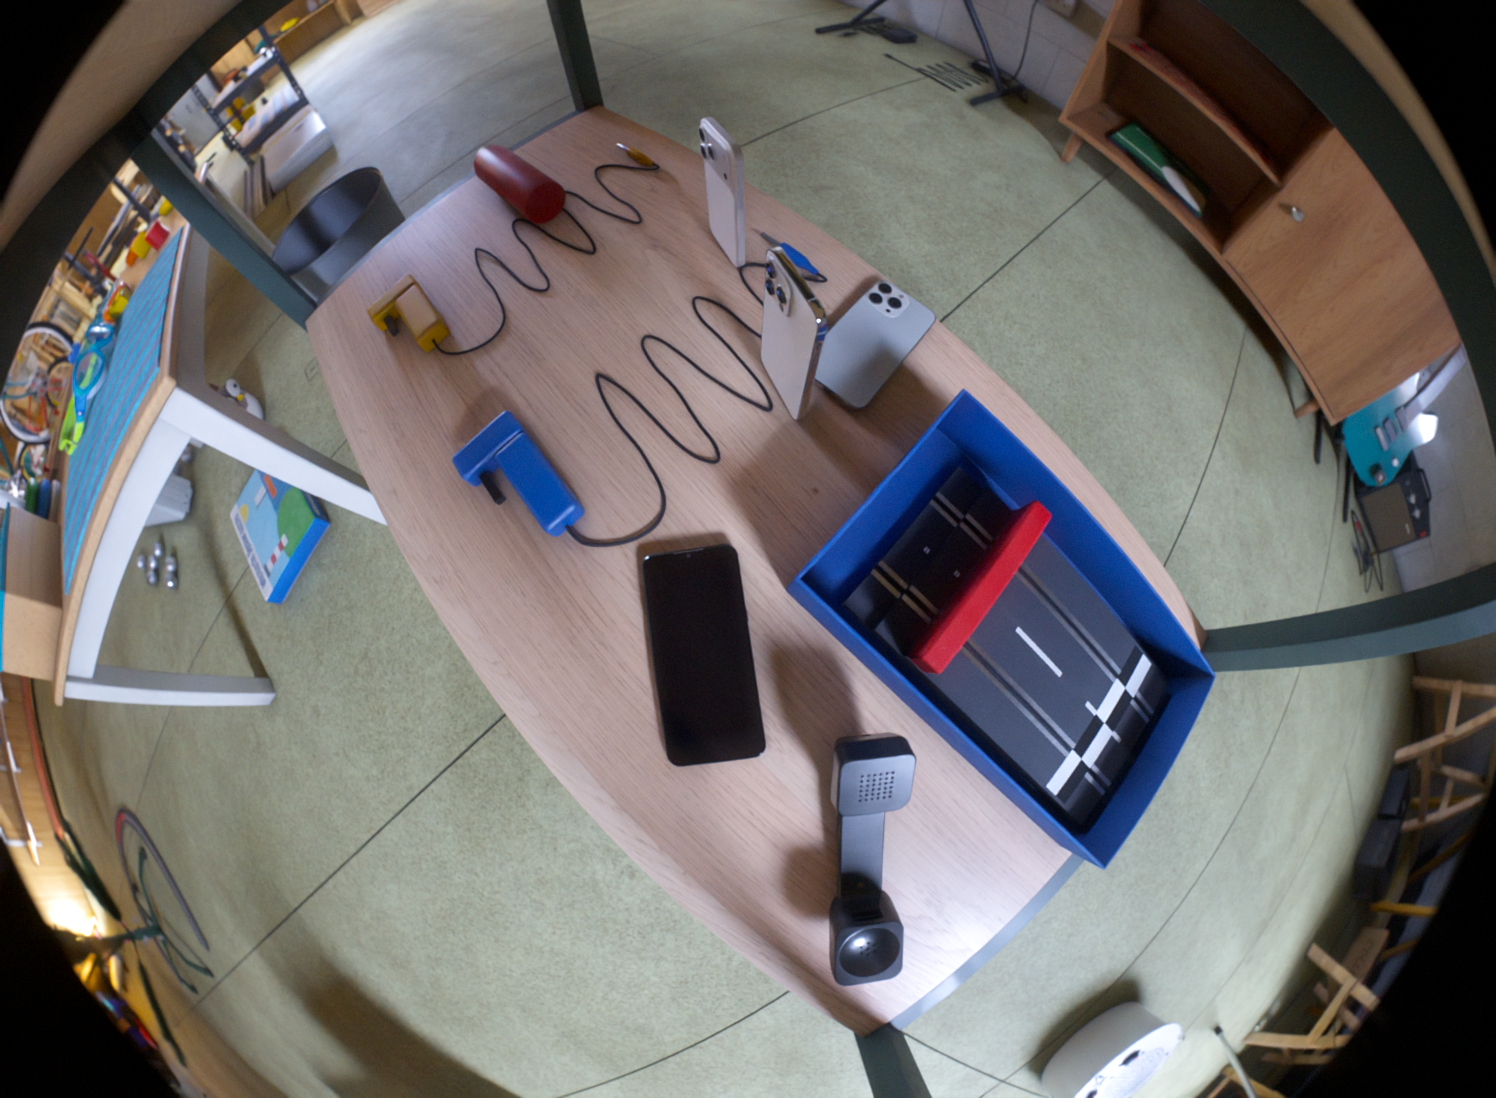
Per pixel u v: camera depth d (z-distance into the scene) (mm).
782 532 393
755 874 325
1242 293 847
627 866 564
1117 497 688
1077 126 790
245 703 537
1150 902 496
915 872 321
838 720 356
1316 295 488
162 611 637
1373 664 546
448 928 520
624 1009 494
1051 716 325
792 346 337
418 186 912
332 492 493
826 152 888
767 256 300
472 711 617
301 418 746
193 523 694
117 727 530
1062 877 313
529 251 471
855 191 852
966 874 318
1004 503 377
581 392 426
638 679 365
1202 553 660
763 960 302
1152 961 450
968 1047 446
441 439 418
